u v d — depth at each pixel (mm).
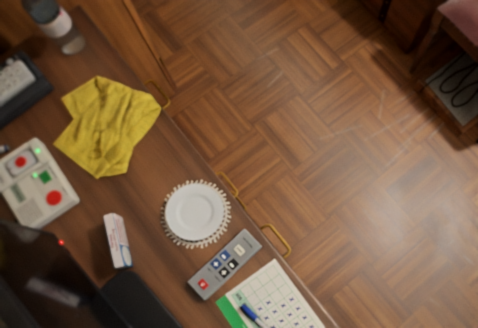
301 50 1898
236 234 926
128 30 1292
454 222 1743
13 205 891
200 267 908
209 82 1851
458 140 1824
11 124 967
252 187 1751
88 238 914
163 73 1604
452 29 1492
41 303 593
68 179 942
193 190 929
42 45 1015
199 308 889
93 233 917
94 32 1027
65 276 737
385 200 1755
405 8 1693
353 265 1692
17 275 595
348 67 1886
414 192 1766
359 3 1962
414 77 1885
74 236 914
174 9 1928
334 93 1856
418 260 1703
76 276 780
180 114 1813
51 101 983
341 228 1724
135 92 976
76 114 974
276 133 1807
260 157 1781
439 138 1823
